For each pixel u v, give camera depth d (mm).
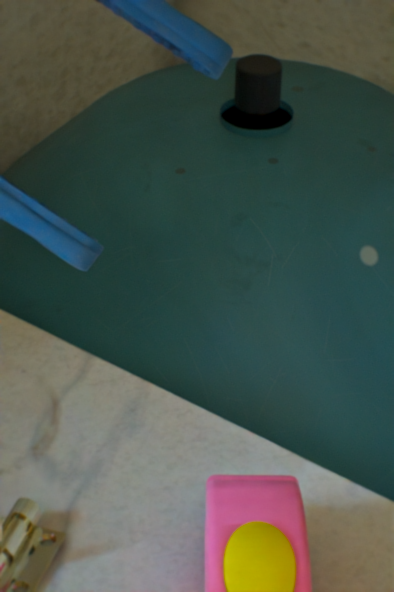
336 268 780
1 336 716
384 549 601
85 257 493
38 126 1075
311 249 779
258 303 771
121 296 787
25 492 626
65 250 492
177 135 845
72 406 673
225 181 806
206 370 766
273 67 833
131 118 864
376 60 1067
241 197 794
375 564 594
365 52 1070
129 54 1137
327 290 777
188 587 582
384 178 816
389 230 797
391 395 774
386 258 791
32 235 493
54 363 699
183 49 494
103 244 801
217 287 774
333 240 783
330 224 786
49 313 805
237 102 844
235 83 841
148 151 832
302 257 778
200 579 586
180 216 789
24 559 590
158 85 900
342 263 782
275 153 828
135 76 1155
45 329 802
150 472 637
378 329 779
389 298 786
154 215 794
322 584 584
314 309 773
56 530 607
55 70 1068
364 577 588
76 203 824
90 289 797
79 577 586
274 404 762
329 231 785
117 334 782
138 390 683
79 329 792
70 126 893
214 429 661
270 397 762
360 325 777
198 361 768
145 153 831
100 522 611
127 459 644
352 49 1076
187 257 781
